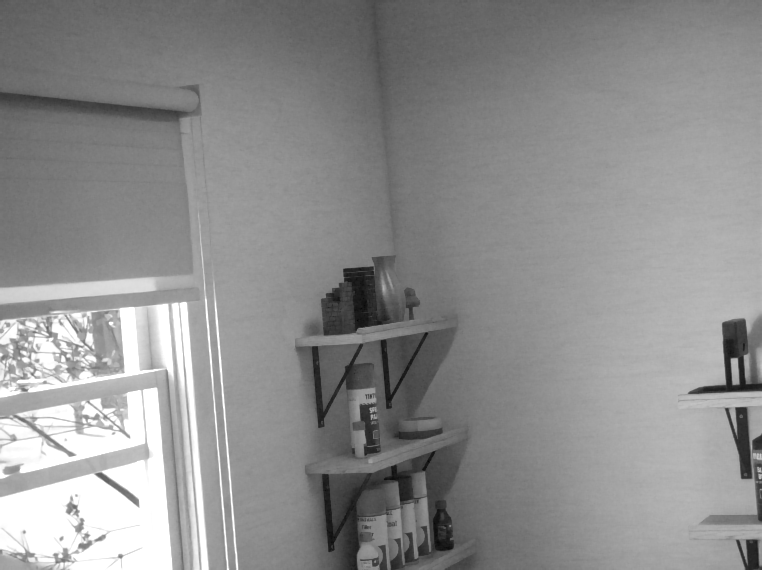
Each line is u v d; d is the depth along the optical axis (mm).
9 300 2473
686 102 3593
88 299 2649
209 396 3033
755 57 3526
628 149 3652
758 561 3568
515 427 3792
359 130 3768
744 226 3551
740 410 3567
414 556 3625
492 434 3817
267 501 3240
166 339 2984
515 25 3752
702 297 3596
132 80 2897
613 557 3705
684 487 3630
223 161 3176
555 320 3740
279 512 3282
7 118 2509
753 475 3565
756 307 3547
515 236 3773
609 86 3665
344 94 3707
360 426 3440
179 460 2983
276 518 3269
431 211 3858
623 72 3650
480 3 3786
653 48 3619
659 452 3651
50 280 2572
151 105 2830
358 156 3753
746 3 3530
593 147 3686
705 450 3607
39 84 2519
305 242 3474
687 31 3586
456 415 3853
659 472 3653
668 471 3644
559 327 3737
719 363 3586
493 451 3817
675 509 3641
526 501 3788
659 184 3626
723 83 3557
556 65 3715
